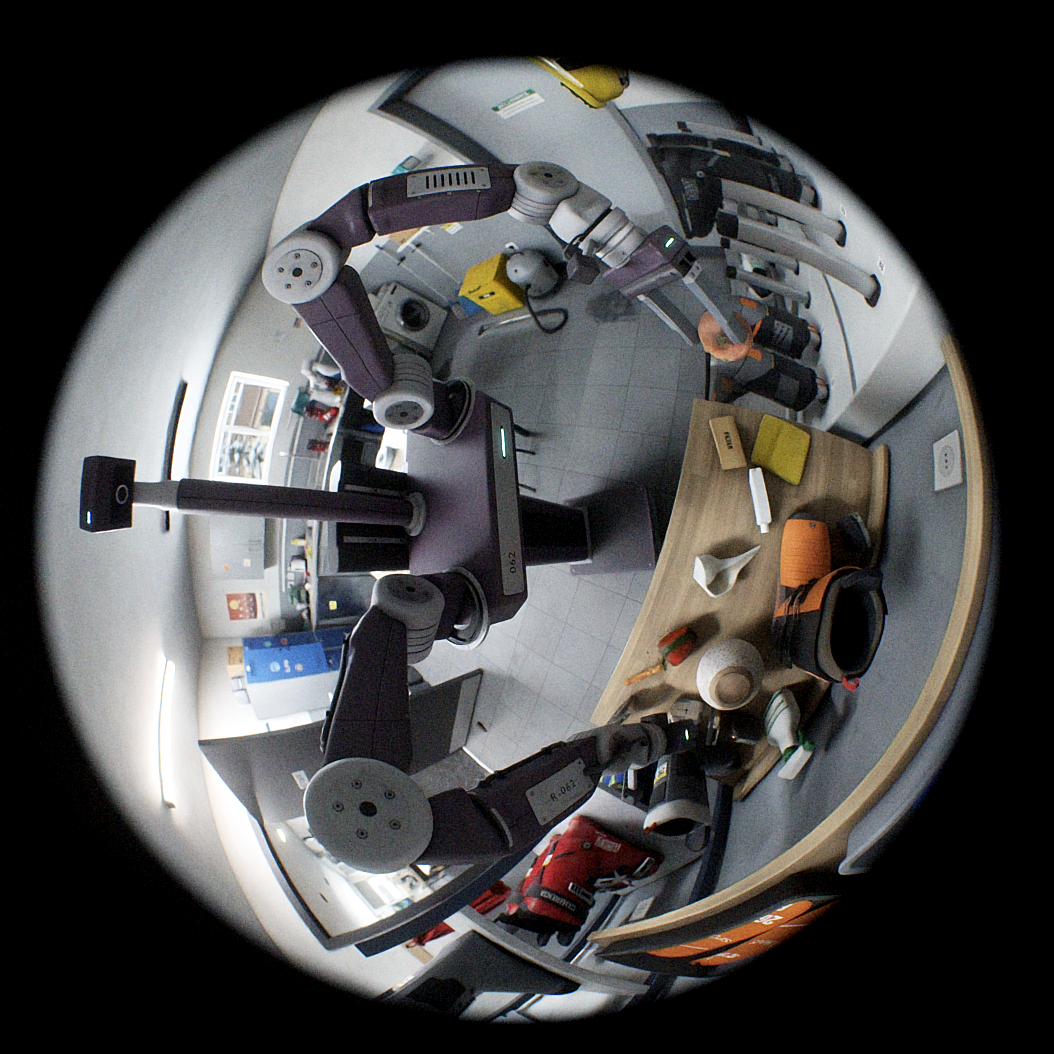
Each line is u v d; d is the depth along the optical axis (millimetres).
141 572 575
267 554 2420
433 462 518
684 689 536
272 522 2398
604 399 1515
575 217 135
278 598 2620
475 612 434
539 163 88
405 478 588
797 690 352
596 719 671
